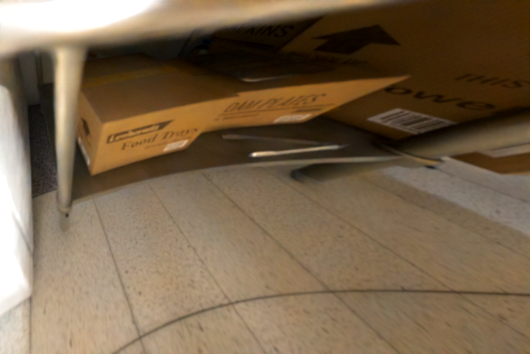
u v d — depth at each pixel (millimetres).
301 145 636
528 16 573
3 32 75
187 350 491
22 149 510
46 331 493
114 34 93
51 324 498
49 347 481
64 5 78
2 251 227
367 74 591
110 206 668
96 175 507
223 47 998
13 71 551
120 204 674
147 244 597
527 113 557
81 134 530
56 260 565
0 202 223
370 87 603
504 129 570
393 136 683
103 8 82
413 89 649
